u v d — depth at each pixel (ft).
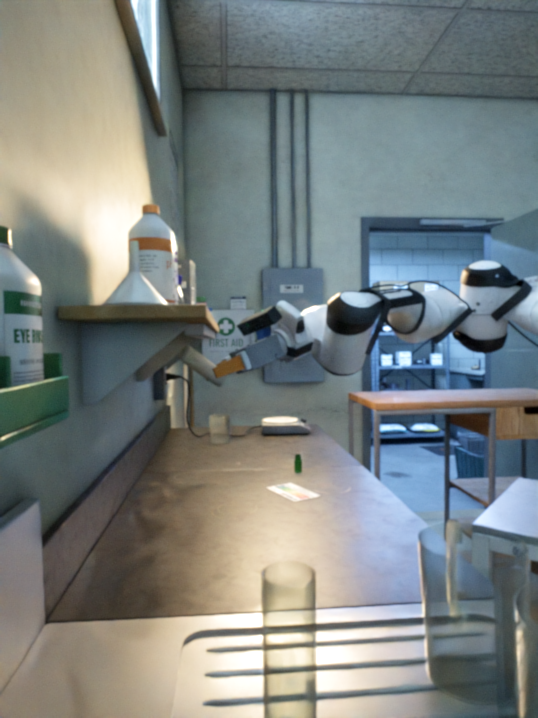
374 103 11.123
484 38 9.049
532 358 9.877
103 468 3.512
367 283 11.214
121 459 3.810
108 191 3.802
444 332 3.805
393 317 3.693
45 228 2.451
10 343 1.410
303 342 3.370
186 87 10.709
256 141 10.958
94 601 2.330
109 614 2.215
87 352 2.980
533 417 7.600
